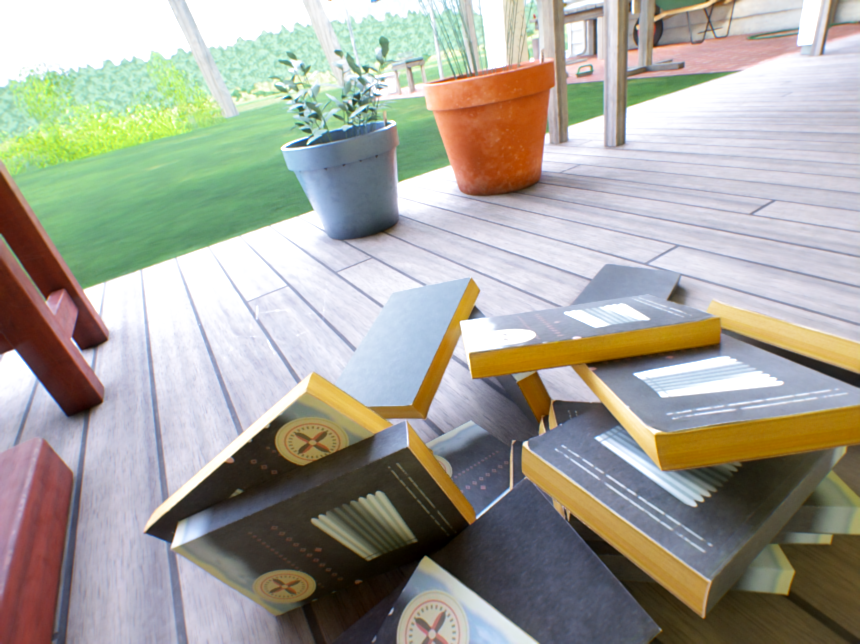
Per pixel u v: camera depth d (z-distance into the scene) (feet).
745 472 0.789
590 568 0.845
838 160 3.203
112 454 1.824
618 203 3.242
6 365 2.780
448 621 0.825
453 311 1.488
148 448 1.816
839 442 0.689
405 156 6.487
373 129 3.851
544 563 0.883
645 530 0.684
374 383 1.383
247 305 2.882
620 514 0.714
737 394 0.779
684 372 0.911
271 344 2.379
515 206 3.602
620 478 0.787
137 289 3.568
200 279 3.488
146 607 1.220
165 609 1.205
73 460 1.836
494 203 3.770
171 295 3.302
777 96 5.486
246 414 1.894
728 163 3.579
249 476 0.953
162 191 8.068
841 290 1.873
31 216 2.440
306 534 0.977
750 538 0.664
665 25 17.675
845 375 0.958
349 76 2.883
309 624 1.107
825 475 0.857
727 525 0.687
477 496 1.213
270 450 0.918
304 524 0.958
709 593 0.615
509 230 3.171
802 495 0.791
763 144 3.857
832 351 0.950
